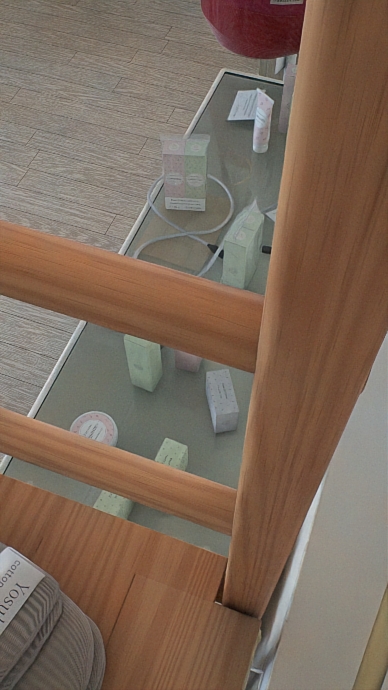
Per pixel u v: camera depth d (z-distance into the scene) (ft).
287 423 0.704
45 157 8.324
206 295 0.661
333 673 1.890
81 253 0.691
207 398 3.246
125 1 10.199
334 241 0.456
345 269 0.475
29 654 1.365
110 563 1.628
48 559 1.634
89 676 1.368
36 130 8.600
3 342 6.831
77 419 3.108
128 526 1.677
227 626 1.548
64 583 1.602
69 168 8.215
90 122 8.679
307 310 0.530
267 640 2.813
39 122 8.685
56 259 0.687
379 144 0.379
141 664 1.506
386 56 0.335
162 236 3.800
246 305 0.654
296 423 0.696
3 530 1.673
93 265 0.682
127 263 0.686
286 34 4.429
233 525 1.099
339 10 0.325
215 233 3.838
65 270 0.683
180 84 9.096
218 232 3.842
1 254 0.697
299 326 0.552
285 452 0.765
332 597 2.002
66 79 9.169
